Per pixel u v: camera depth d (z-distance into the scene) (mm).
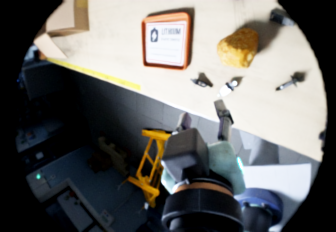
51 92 2745
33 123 3864
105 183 2543
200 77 306
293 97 218
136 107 1876
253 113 269
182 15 270
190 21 267
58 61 766
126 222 1987
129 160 2568
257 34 200
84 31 468
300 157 946
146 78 400
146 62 373
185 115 187
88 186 2431
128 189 2500
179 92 352
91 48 509
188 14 261
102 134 2864
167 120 1627
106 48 456
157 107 1646
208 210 58
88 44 512
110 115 2367
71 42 590
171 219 76
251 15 209
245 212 395
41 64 2477
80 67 614
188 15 258
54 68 2630
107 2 378
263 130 268
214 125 1299
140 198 2373
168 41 310
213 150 92
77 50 580
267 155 574
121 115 2162
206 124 1345
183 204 64
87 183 2481
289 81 209
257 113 264
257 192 403
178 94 356
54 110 4403
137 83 429
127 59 417
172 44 308
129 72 432
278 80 223
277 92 231
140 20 339
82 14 431
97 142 3213
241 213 64
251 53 194
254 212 374
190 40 288
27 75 2209
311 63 182
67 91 3274
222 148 90
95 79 2242
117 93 2012
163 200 2382
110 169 2846
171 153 78
